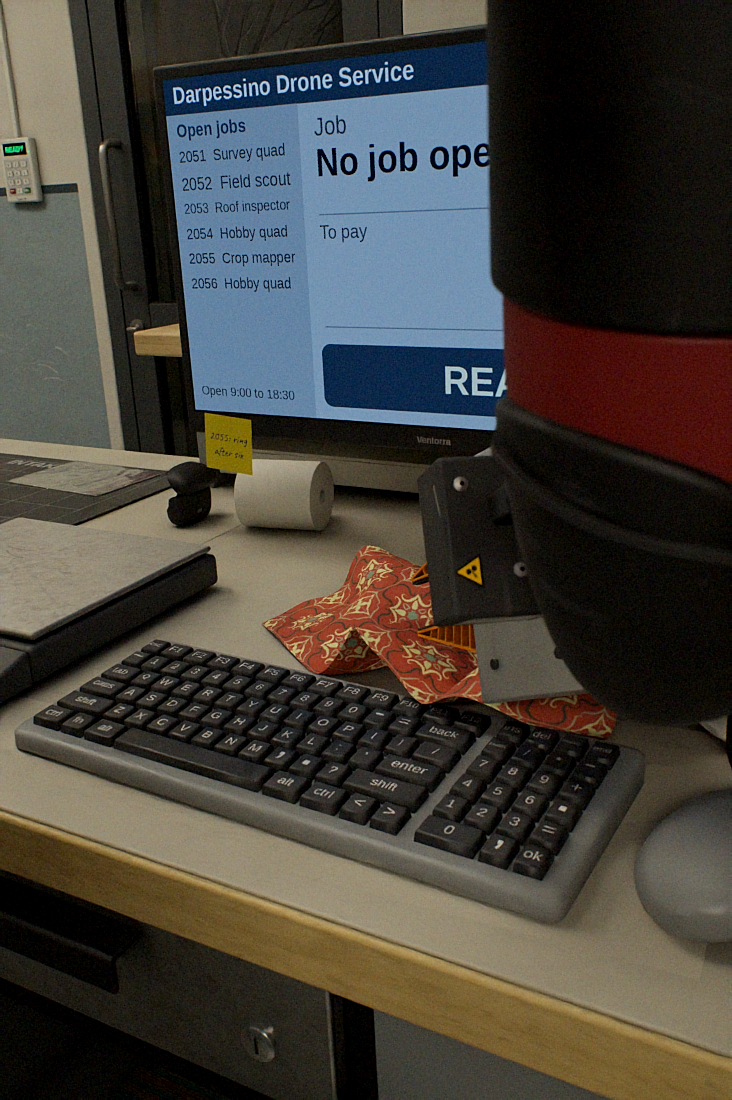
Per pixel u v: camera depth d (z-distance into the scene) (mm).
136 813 548
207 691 630
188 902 497
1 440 1471
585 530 248
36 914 580
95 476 1226
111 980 548
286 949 473
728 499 228
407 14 2315
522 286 231
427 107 722
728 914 417
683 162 194
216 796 538
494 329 748
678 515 232
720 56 184
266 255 822
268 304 835
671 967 423
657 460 228
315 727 582
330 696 620
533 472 254
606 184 203
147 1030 591
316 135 769
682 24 183
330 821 509
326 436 848
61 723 612
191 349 887
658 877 437
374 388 811
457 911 461
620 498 236
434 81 714
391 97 732
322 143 769
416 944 443
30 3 2803
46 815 550
